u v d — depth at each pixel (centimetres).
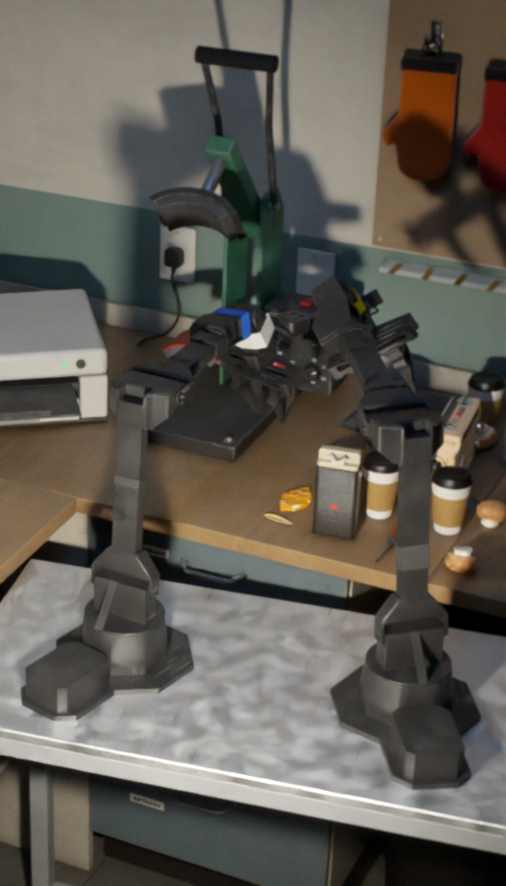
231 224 323.6
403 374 296.0
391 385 274.7
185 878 374.1
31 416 340.8
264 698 285.4
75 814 372.8
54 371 350.8
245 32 354.7
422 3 334.7
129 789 362.8
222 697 285.8
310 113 355.7
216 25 356.9
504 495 330.5
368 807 264.2
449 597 305.1
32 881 352.4
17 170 392.2
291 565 321.9
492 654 294.5
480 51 333.5
